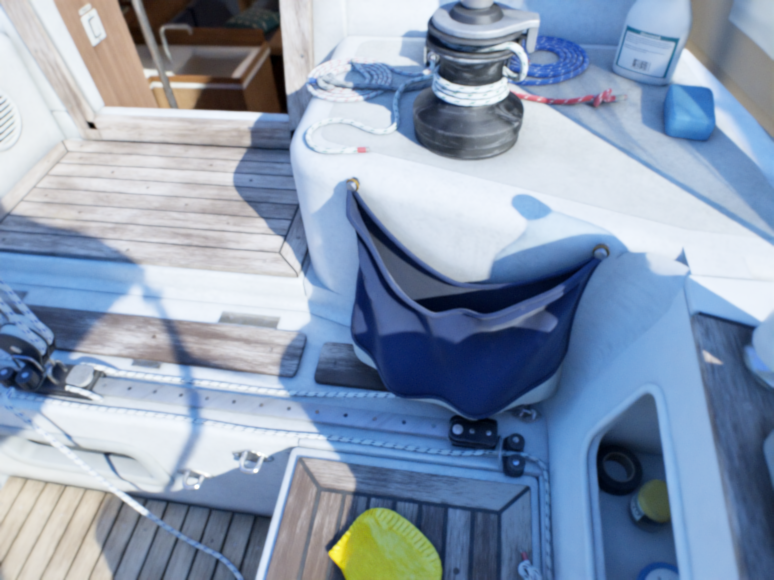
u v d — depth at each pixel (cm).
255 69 276.8
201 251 105.3
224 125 126.4
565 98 87.1
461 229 73.2
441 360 79.5
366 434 86.6
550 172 73.3
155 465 103.3
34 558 114.9
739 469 44.3
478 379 76.8
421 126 75.7
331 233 86.6
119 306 107.2
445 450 83.4
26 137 126.1
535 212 68.3
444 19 67.0
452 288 80.0
